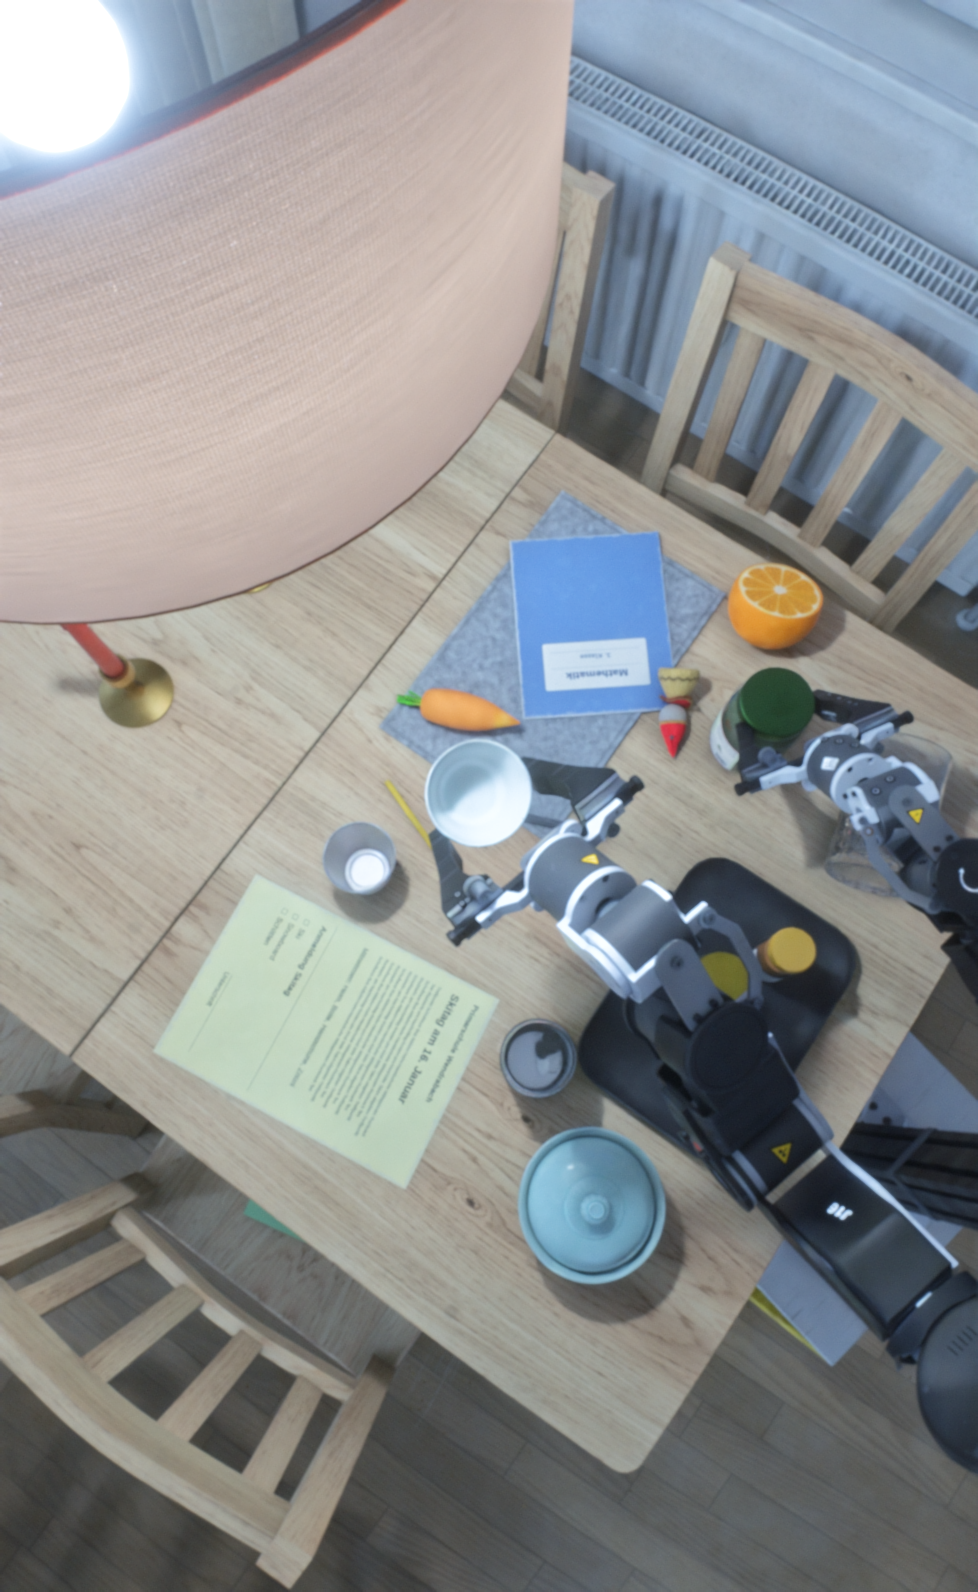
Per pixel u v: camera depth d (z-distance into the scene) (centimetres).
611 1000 111.4
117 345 29.4
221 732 119.9
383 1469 167.0
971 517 120.3
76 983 112.9
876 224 144.6
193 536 39.4
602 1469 167.0
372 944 113.9
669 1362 103.7
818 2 130.6
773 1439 168.0
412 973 113.1
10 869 116.0
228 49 161.9
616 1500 165.8
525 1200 102.1
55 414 31.2
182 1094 110.1
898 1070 136.6
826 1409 169.1
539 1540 164.2
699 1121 71.7
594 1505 165.6
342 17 24.5
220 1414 169.0
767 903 114.3
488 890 73.2
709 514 208.8
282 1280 132.1
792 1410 169.1
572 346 137.2
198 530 39.2
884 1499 165.3
